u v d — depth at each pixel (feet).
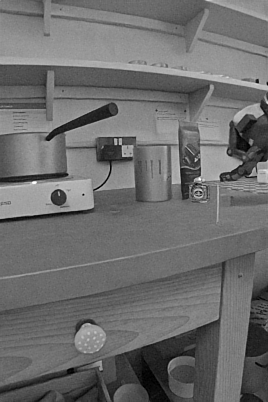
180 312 1.143
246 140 1.330
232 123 1.394
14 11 2.335
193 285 1.151
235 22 2.981
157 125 3.191
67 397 2.324
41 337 0.900
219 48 3.448
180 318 1.149
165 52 3.121
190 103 3.225
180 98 3.204
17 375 0.878
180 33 3.089
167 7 2.664
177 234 1.117
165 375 2.783
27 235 1.193
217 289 1.217
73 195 1.620
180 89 3.047
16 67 1.978
